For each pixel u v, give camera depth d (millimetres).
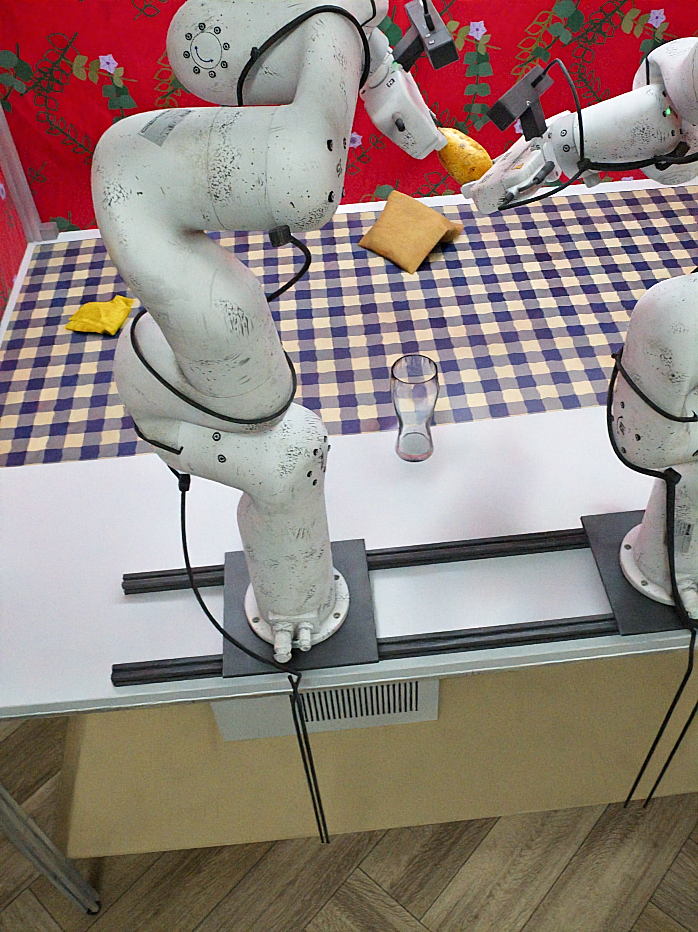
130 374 721
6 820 1228
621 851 1606
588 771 1491
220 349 635
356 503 1160
